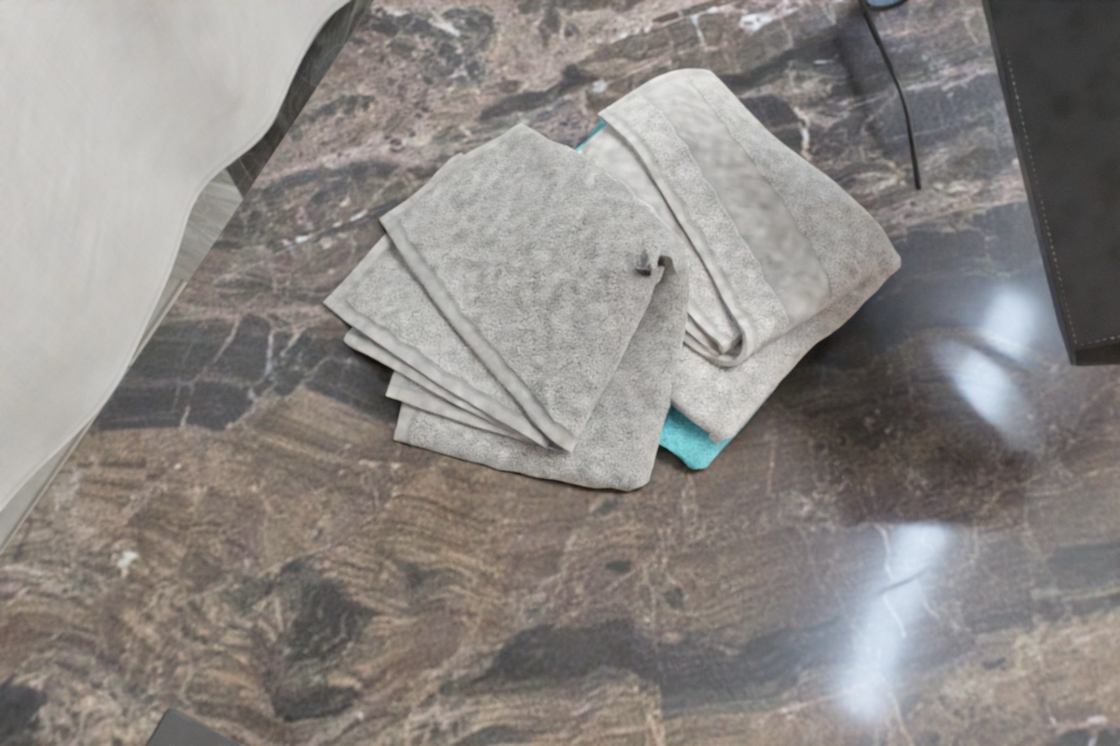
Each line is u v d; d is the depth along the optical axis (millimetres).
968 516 686
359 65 794
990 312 730
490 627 665
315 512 688
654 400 663
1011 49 481
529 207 689
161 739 635
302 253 746
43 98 563
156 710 651
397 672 657
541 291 669
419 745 644
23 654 662
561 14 807
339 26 1061
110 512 689
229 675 657
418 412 697
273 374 718
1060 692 653
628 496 691
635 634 664
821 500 690
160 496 692
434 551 680
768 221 682
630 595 671
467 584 674
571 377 657
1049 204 491
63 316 634
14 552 682
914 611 668
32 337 615
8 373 614
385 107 782
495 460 690
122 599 672
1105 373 716
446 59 795
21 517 1487
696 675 656
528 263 675
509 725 647
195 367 720
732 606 669
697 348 668
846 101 783
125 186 660
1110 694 653
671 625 665
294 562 678
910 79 788
